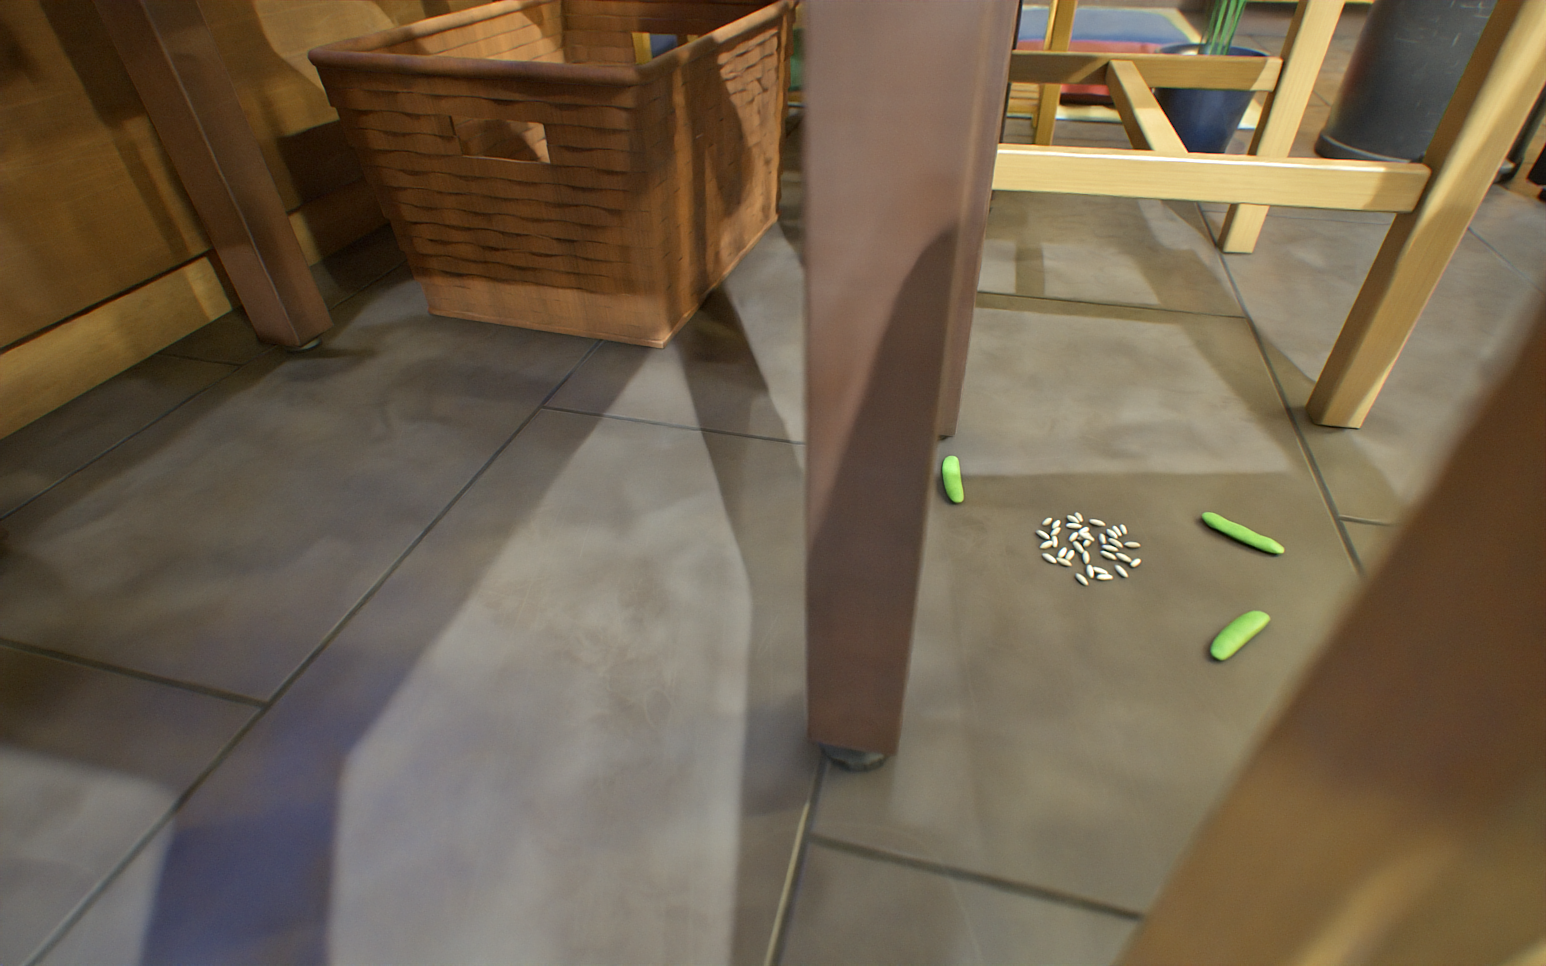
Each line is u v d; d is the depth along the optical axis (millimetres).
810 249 223
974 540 520
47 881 352
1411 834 98
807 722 369
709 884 348
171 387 685
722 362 708
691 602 480
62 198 625
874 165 205
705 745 402
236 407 659
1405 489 556
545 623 468
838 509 282
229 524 542
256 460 600
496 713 419
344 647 455
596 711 419
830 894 344
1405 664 99
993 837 363
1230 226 872
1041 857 355
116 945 331
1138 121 622
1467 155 487
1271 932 128
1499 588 86
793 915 337
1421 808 97
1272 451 594
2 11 571
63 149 621
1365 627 106
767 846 361
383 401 663
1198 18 2148
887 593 303
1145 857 355
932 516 540
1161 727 407
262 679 438
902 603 304
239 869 355
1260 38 1907
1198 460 586
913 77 190
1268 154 819
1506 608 85
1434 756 95
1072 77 820
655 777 388
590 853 359
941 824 368
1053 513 541
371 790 385
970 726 409
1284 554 506
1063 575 494
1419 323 751
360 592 489
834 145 204
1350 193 521
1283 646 448
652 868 353
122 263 676
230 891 348
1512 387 84
